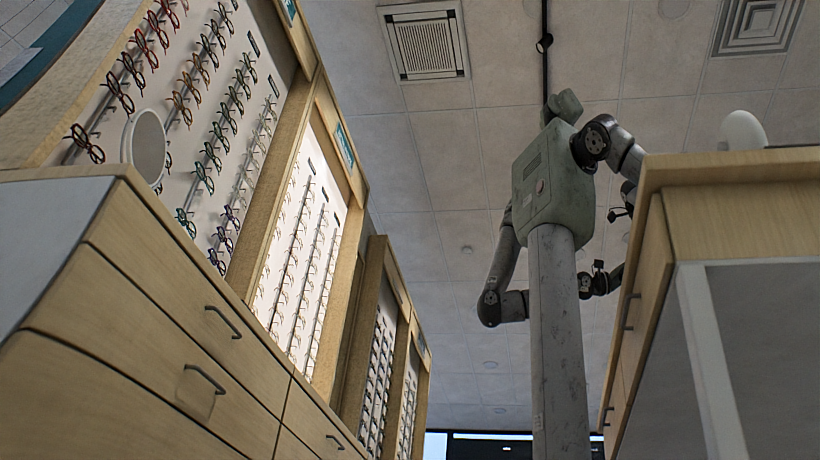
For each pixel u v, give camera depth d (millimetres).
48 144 1192
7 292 950
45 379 934
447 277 5700
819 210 980
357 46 3633
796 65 3495
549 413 1196
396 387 4135
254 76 2313
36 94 1288
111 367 1052
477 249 5286
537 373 1272
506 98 3869
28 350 909
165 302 1194
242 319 1516
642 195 1091
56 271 959
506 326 6400
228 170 2088
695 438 1629
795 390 1318
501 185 4568
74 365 975
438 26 3423
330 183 3118
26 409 916
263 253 2114
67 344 969
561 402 1201
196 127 1896
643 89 3725
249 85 2269
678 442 1665
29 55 1386
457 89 3841
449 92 3866
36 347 918
